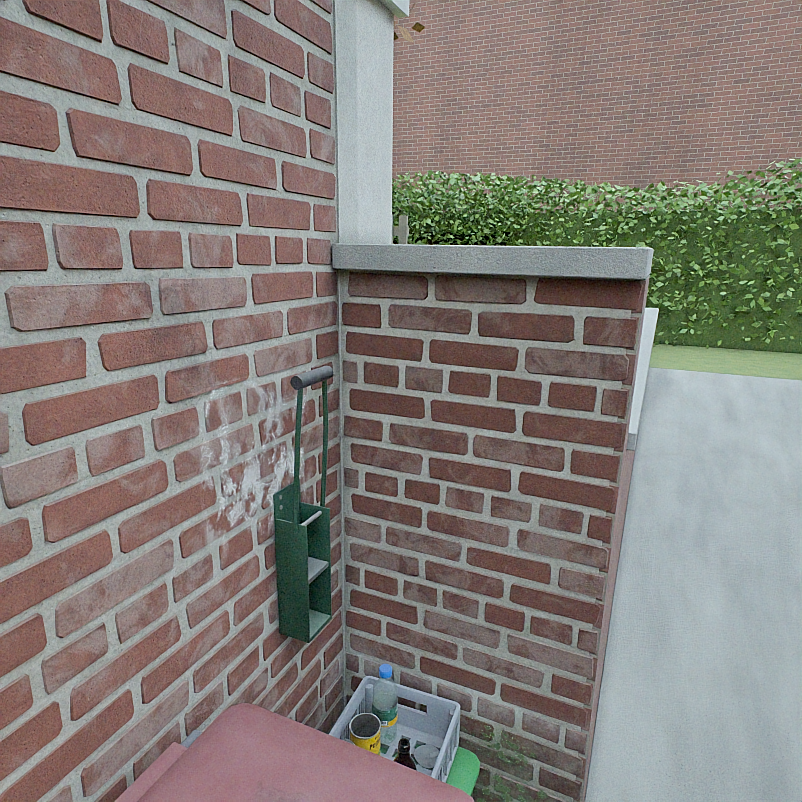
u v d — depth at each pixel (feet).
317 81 4.009
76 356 2.606
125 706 3.142
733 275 18.769
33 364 2.434
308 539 4.506
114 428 2.846
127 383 2.870
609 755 6.547
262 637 4.269
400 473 4.814
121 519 2.956
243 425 3.748
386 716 4.734
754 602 8.371
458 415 4.454
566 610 4.477
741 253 18.538
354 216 4.687
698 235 18.894
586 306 3.876
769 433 12.478
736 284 18.631
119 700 3.099
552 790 4.958
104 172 2.617
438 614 4.991
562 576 4.419
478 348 4.254
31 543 2.527
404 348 4.506
